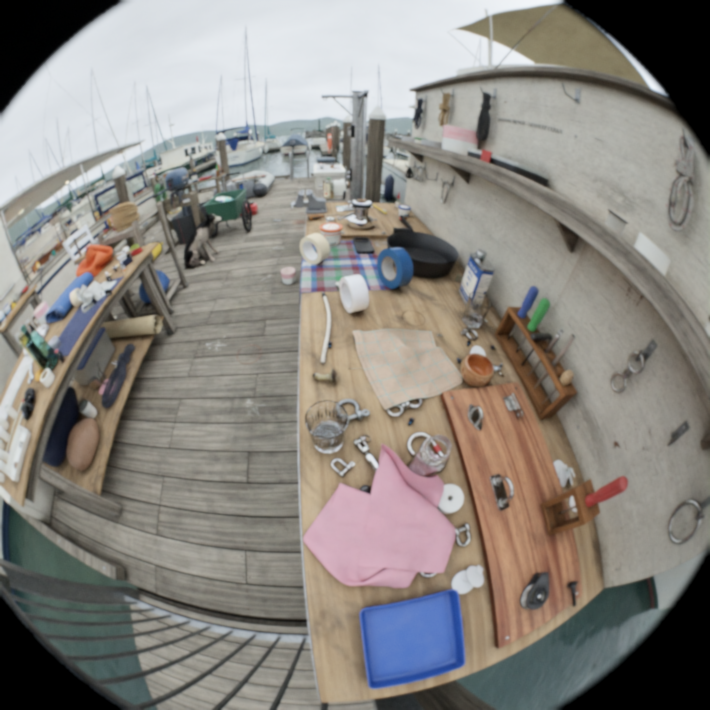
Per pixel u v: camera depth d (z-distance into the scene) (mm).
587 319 430
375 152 2904
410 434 530
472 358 632
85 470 934
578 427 456
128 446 1302
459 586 308
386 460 449
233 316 2161
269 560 981
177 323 2111
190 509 1111
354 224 1178
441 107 818
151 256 1609
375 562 338
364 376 632
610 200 272
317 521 409
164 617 536
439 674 163
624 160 179
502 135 542
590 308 416
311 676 523
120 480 1135
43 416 579
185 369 1760
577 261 432
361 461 491
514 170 437
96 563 637
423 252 1087
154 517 1035
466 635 231
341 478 468
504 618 230
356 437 527
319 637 254
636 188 184
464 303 844
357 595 315
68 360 790
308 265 979
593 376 418
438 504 408
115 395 1286
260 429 1478
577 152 302
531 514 370
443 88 728
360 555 354
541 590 236
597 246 263
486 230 803
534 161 463
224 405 1576
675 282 160
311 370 642
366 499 420
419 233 1067
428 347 688
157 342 1949
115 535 884
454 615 263
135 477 1173
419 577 332
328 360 664
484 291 772
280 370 1777
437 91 786
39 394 639
